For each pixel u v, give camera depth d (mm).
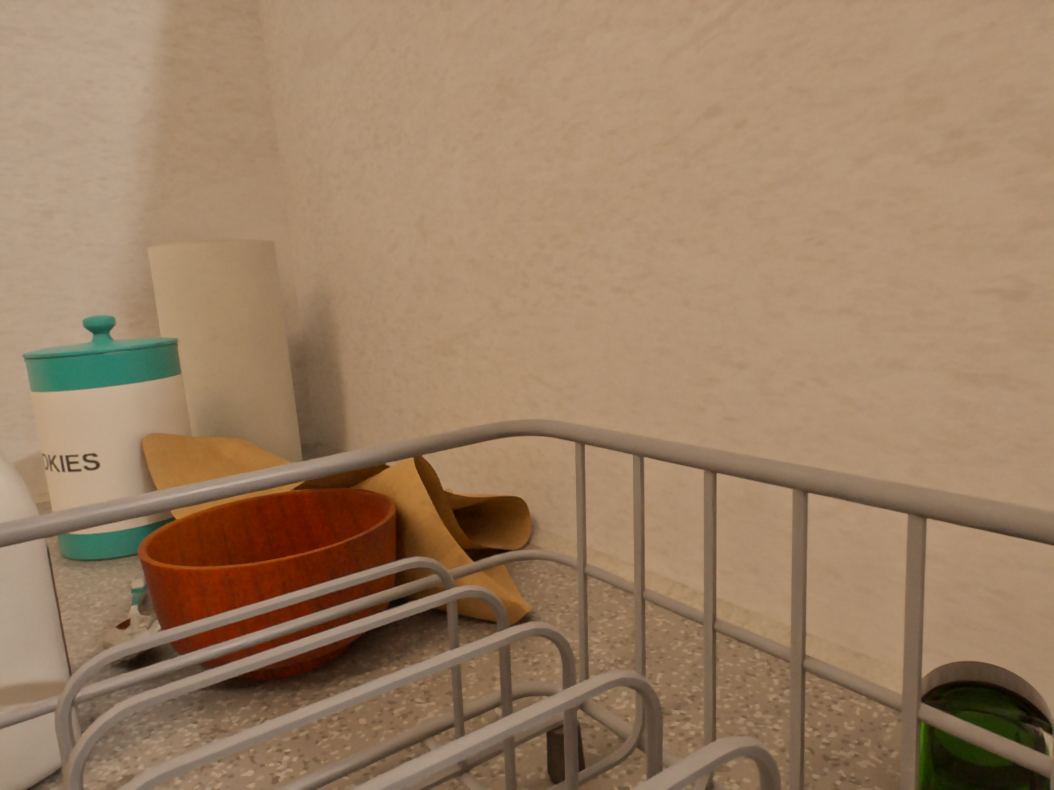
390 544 377
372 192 668
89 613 461
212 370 692
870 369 308
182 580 328
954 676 248
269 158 849
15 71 716
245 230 841
